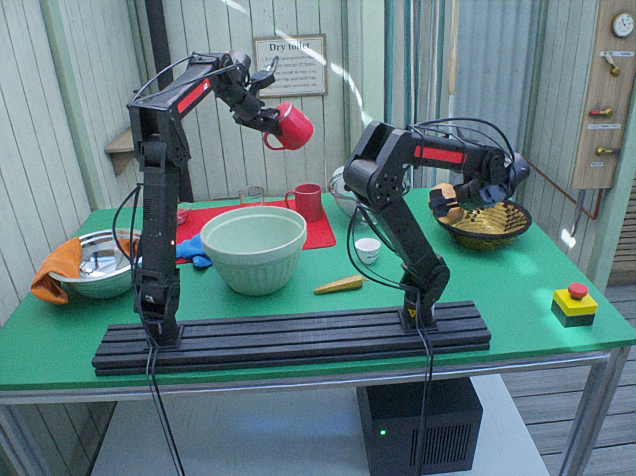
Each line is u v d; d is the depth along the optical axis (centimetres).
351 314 104.2
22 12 137.0
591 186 187.1
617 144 179.1
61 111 161.2
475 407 131.4
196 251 132.2
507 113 261.5
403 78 166.6
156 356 92.6
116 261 128.7
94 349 102.9
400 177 77.1
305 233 115.5
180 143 89.6
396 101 172.4
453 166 84.3
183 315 112.6
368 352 96.6
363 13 153.2
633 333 98.8
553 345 97.4
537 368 100.6
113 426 163.8
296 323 101.9
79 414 161.6
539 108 251.7
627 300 250.3
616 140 178.3
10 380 94.8
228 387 98.8
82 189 175.4
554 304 105.5
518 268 123.5
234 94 109.5
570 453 118.1
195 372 95.9
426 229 144.5
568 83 219.7
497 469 142.6
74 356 101.0
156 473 146.9
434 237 140.0
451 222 111.1
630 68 165.5
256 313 112.2
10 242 129.6
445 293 115.6
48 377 95.5
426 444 135.8
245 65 111.0
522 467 142.5
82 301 119.2
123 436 159.9
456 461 140.5
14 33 133.1
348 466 147.1
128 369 94.9
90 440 167.7
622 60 164.1
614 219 191.3
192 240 136.6
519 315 106.7
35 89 144.8
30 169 141.2
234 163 269.6
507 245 134.1
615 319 103.3
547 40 235.8
